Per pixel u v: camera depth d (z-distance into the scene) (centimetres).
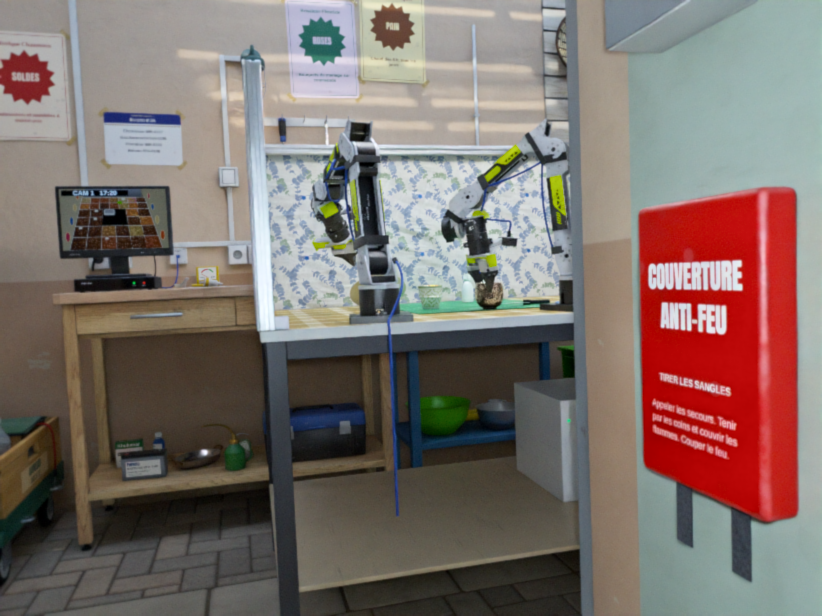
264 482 288.9
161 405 276.2
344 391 296.3
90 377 268.6
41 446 237.3
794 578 58.5
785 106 56.6
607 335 86.1
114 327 226.3
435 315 162.3
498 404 291.8
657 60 73.0
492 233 239.4
